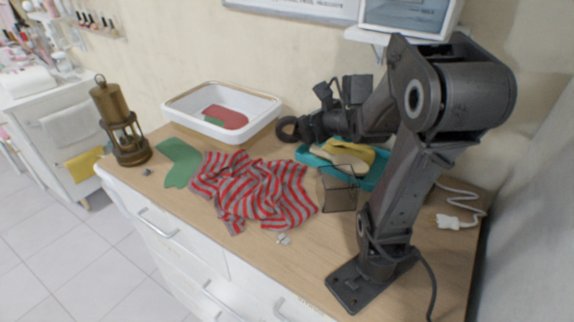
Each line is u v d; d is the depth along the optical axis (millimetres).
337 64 762
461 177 737
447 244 583
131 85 1447
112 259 1532
